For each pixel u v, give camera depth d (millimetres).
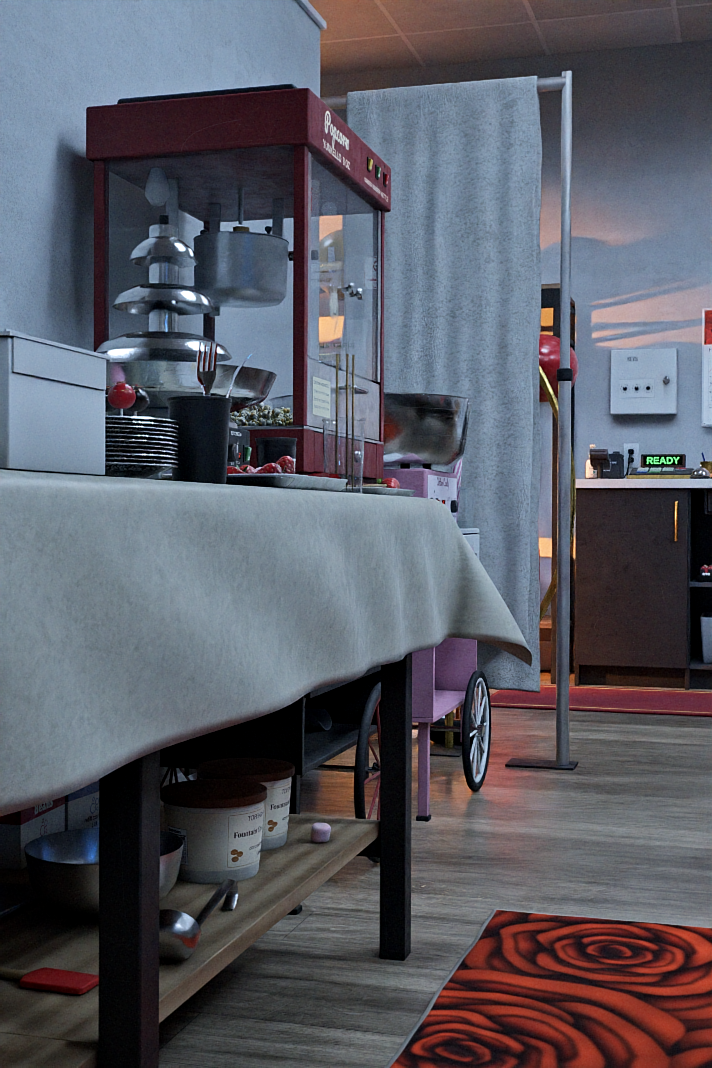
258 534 1394
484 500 4051
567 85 3983
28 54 2470
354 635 1694
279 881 1892
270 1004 2048
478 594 2279
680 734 4637
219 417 1417
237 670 1306
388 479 2245
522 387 4014
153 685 1144
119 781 1275
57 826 2066
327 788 3680
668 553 5842
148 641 1124
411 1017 1998
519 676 4079
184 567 1213
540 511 6595
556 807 3453
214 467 1417
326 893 2653
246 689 1329
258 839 1920
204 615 1239
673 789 3692
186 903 1782
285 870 1951
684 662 5828
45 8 2528
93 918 1697
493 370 4043
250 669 1343
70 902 1660
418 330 4099
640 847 3038
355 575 1747
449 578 2255
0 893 1812
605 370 6501
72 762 994
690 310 6388
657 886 2716
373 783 3753
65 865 1650
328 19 6111
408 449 3345
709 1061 1828
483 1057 1835
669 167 6408
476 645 3765
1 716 901
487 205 4035
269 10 3691
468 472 4059
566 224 3987
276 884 1876
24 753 927
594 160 6505
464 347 4058
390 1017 1997
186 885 1869
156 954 1304
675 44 6395
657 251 6427
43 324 2528
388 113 4124
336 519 1670
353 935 2387
